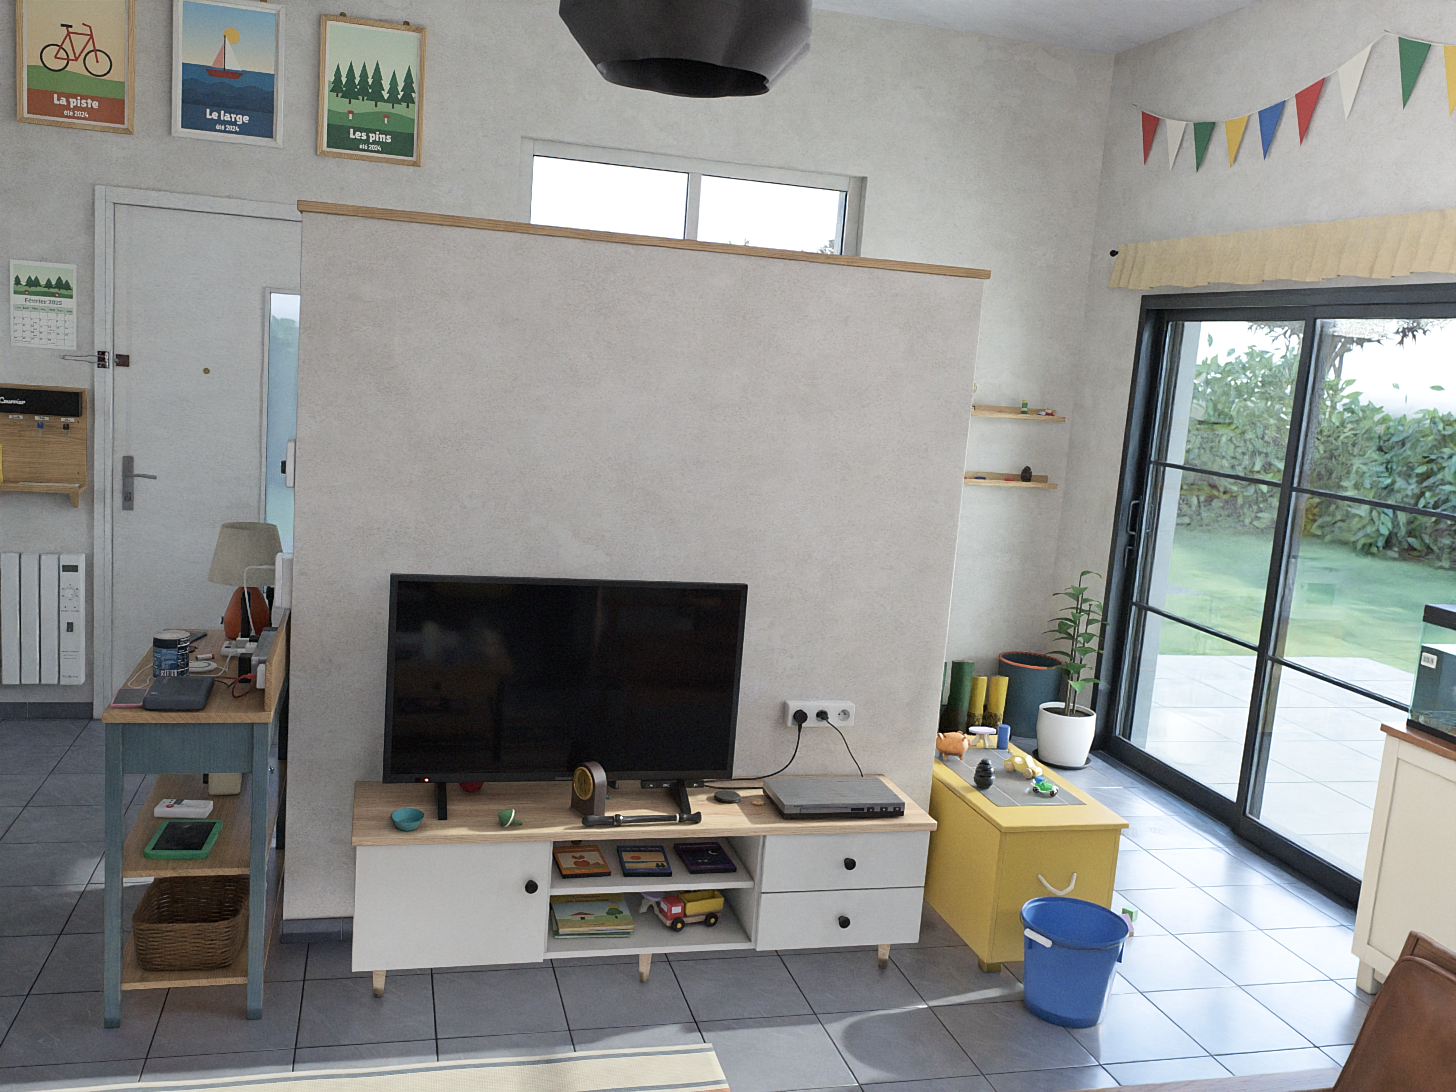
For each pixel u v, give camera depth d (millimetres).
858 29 5733
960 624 6359
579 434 3554
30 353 5094
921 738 3988
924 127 5887
